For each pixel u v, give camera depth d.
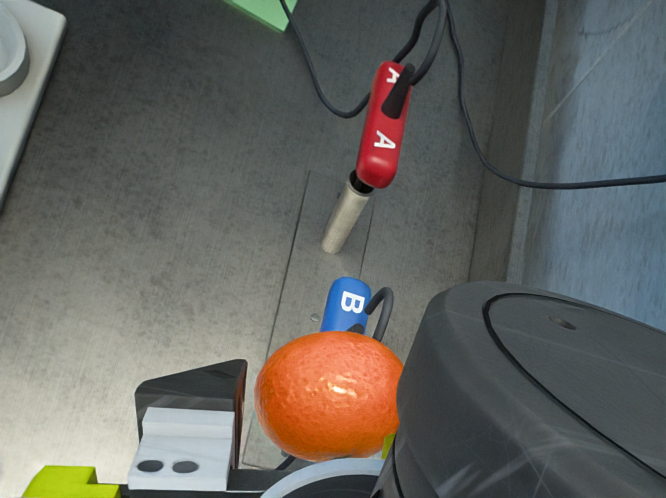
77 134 0.426
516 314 0.051
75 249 0.414
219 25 0.483
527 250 0.602
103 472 0.401
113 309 0.419
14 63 0.392
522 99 0.520
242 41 0.489
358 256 0.496
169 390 0.161
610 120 0.509
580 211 0.520
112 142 0.435
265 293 0.465
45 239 0.408
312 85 0.509
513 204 0.484
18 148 0.401
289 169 0.489
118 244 0.426
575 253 0.512
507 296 0.056
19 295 0.396
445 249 0.539
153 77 0.454
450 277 0.537
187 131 0.459
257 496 0.150
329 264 0.484
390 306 0.255
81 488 0.149
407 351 0.508
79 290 0.412
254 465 0.437
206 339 0.441
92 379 0.407
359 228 0.500
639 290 0.417
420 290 0.522
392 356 0.223
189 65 0.467
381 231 0.515
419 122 0.548
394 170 0.346
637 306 0.415
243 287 0.459
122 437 0.409
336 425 0.208
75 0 0.439
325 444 0.214
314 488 0.138
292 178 0.489
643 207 0.435
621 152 0.481
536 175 0.624
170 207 0.445
